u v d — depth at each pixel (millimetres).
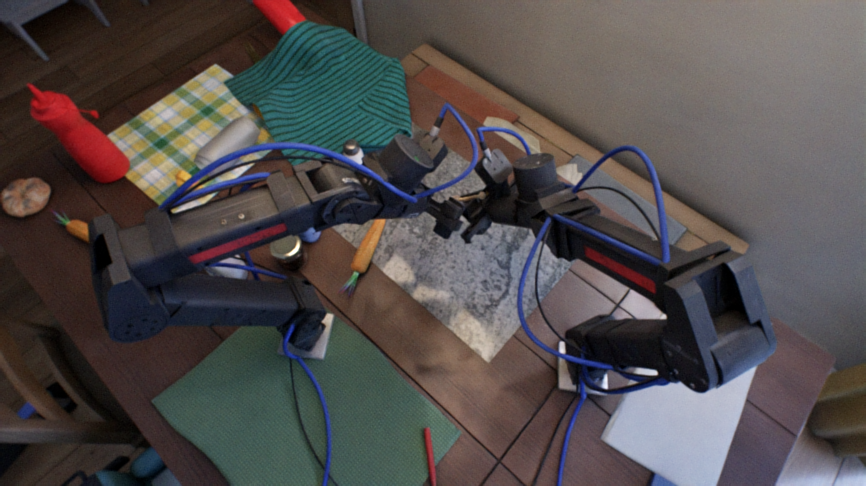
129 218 959
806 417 788
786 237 1232
